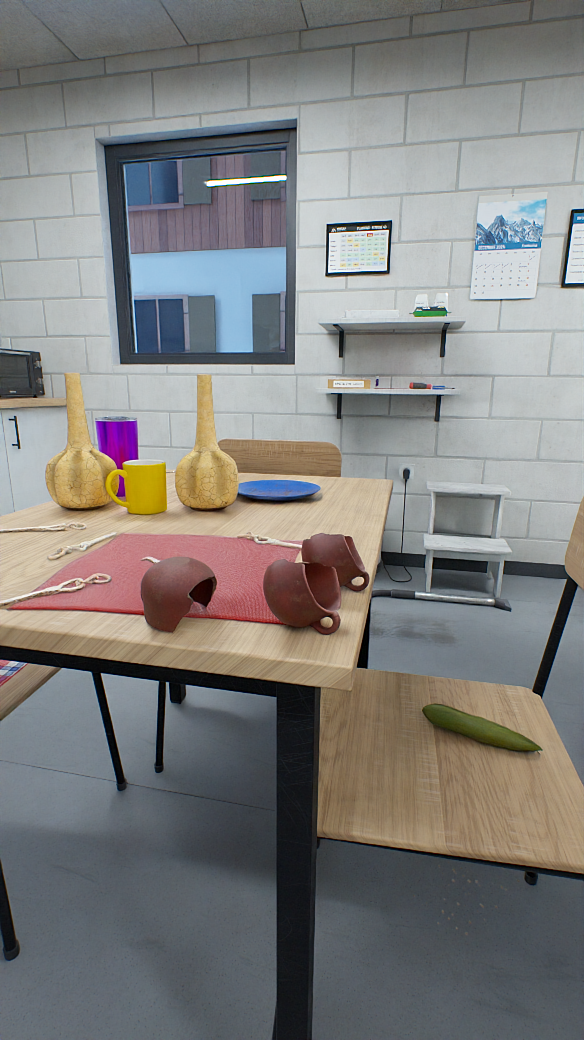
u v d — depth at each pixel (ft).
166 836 3.781
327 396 9.175
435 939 3.091
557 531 8.912
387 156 8.062
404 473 9.011
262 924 3.167
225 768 4.464
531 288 8.055
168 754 4.627
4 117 9.168
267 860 3.597
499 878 3.483
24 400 8.723
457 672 6.028
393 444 9.141
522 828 2.089
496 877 3.490
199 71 8.327
